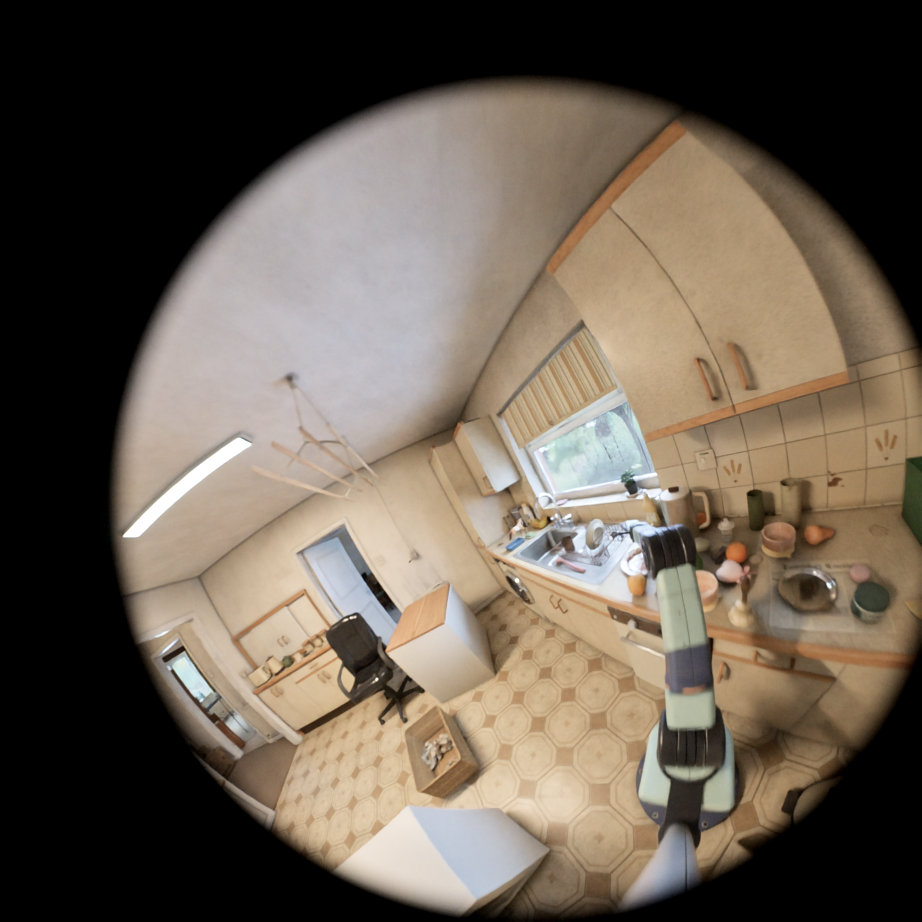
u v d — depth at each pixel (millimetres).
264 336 294
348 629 1463
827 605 181
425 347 993
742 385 322
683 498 694
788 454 422
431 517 2471
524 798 485
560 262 459
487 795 523
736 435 565
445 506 2579
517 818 380
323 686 1215
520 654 1635
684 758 140
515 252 594
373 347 752
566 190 317
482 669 1440
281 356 415
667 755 157
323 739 861
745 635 309
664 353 436
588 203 382
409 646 1253
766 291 166
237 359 259
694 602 270
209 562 755
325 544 2071
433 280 582
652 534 357
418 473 2432
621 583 780
